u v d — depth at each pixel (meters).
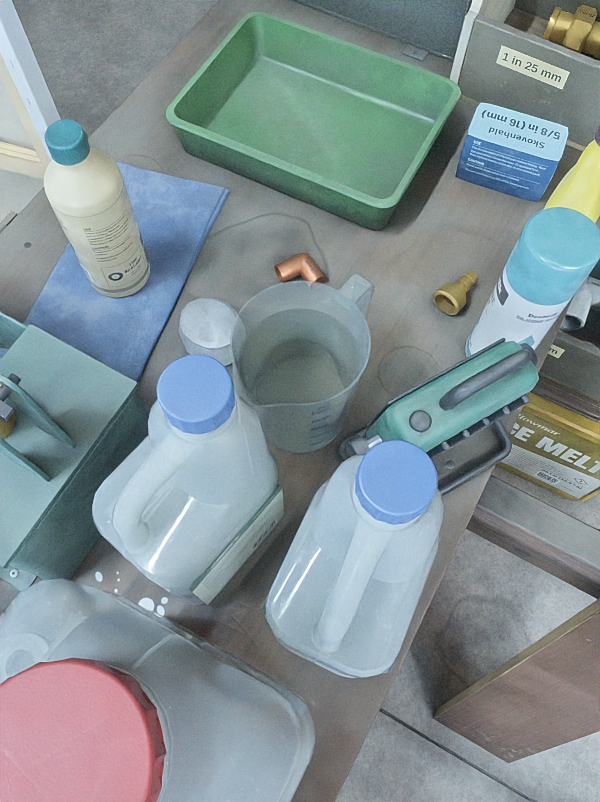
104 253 0.638
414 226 0.767
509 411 0.520
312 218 0.771
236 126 0.824
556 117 0.794
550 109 0.789
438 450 0.518
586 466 1.079
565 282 0.521
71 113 1.631
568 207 0.581
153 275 0.735
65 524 0.535
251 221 0.769
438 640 1.140
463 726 1.043
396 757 1.068
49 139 0.531
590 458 1.048
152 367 0.692
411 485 0.365
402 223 0.768
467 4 0.799
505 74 0.783
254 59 0.869
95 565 0.610
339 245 0.755
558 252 0.511
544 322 0.581
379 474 0.368
